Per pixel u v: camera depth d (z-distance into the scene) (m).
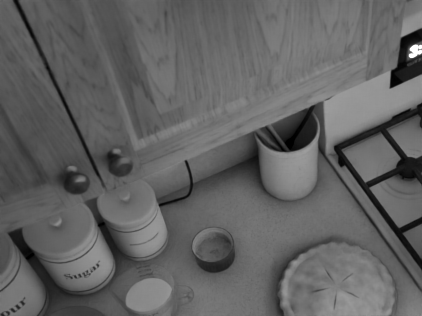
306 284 1.395
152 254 1.492
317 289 1.384
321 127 1.577
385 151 1.648
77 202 1.009
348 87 1.109
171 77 0.916
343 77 1.084
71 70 0.835
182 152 1.034
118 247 1.483
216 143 1.055
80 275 1.399
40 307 1.421
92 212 1.511
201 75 0.938
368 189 1.548
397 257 1.508
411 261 1.505
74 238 1.337
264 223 1.546
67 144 0.918
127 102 0.922
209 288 1.470
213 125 1.022
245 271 1.488
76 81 0.850
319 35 0.991
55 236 1.340
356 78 1.102
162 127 0.986
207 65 0.930
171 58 0.893
